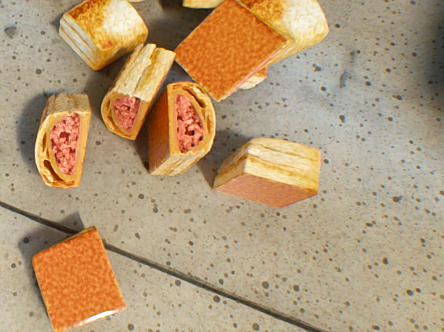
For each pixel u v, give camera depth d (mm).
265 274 417
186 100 398
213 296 410
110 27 451
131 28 456
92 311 359
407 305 410
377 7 518
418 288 415
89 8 459
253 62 372
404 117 472
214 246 425
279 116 471
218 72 391
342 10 516
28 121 465
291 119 470
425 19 514
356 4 519
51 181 395
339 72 489
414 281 417
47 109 391
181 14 511
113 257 420
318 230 432
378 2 521
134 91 391
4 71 484
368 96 480
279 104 475
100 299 361
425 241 429
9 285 411
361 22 511
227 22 379
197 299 409
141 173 448
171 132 388
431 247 428
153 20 508
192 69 404
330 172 451
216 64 390
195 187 444
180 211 436
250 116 470
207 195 441
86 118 366
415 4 520
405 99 479
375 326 404
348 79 486
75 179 391
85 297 362
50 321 379
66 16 462
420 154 459
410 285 416
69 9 511
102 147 457
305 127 467
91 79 482
